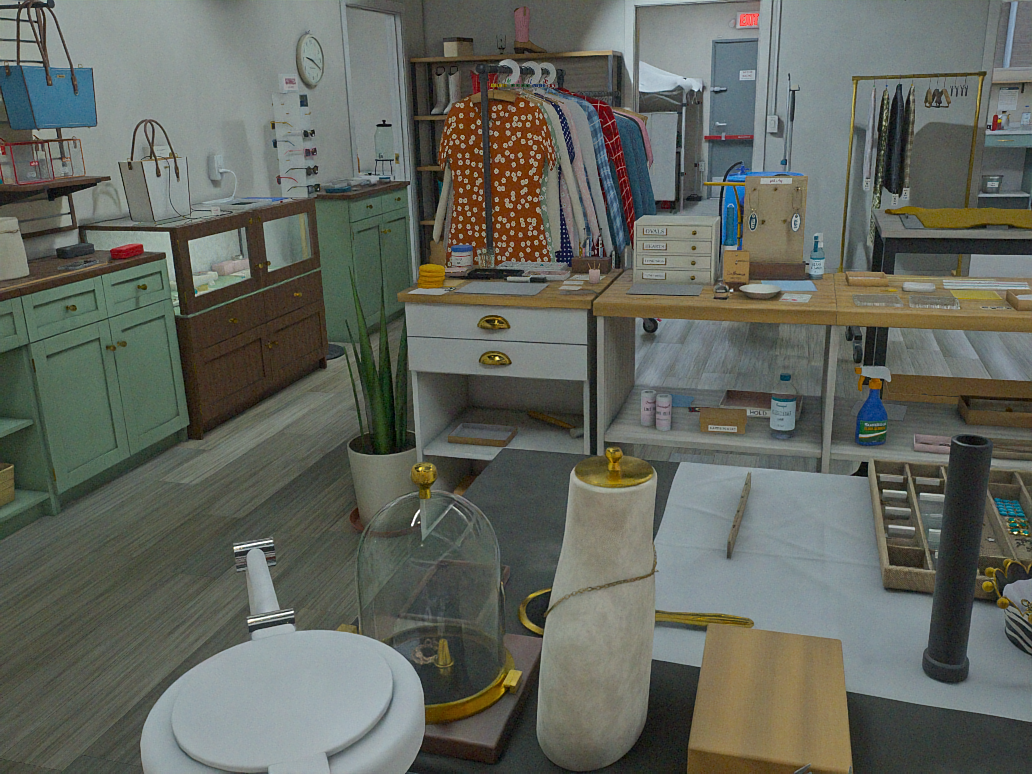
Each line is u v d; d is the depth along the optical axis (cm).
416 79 750.3
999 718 87.1
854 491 136.1
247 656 46.6
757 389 477.1
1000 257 814.3
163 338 403.6
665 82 1136.1
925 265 703.1
